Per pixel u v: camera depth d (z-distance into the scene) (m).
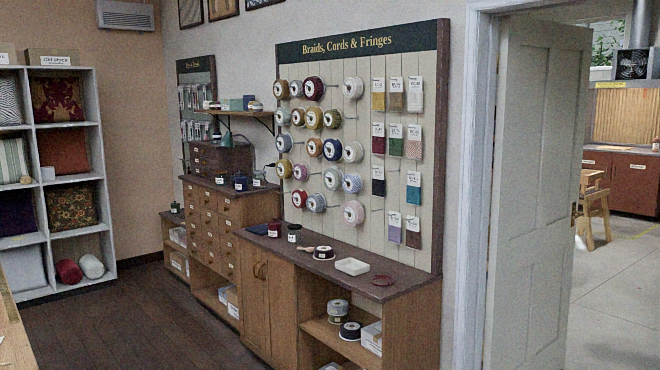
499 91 2.091
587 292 4.011
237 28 3.497
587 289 4.070
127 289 4.238
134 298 4.050
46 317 3.732
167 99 4.770
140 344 3.307
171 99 4.686
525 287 2.484
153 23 4.492
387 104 2.332
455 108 2.101
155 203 4.857
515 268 2.354
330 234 2.837
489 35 2.010
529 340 2.572
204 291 3.932
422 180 2.222
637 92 6.409
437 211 2.170
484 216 2.163
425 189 2.215
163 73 4.724
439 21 2.021
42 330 3.528
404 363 2.173
